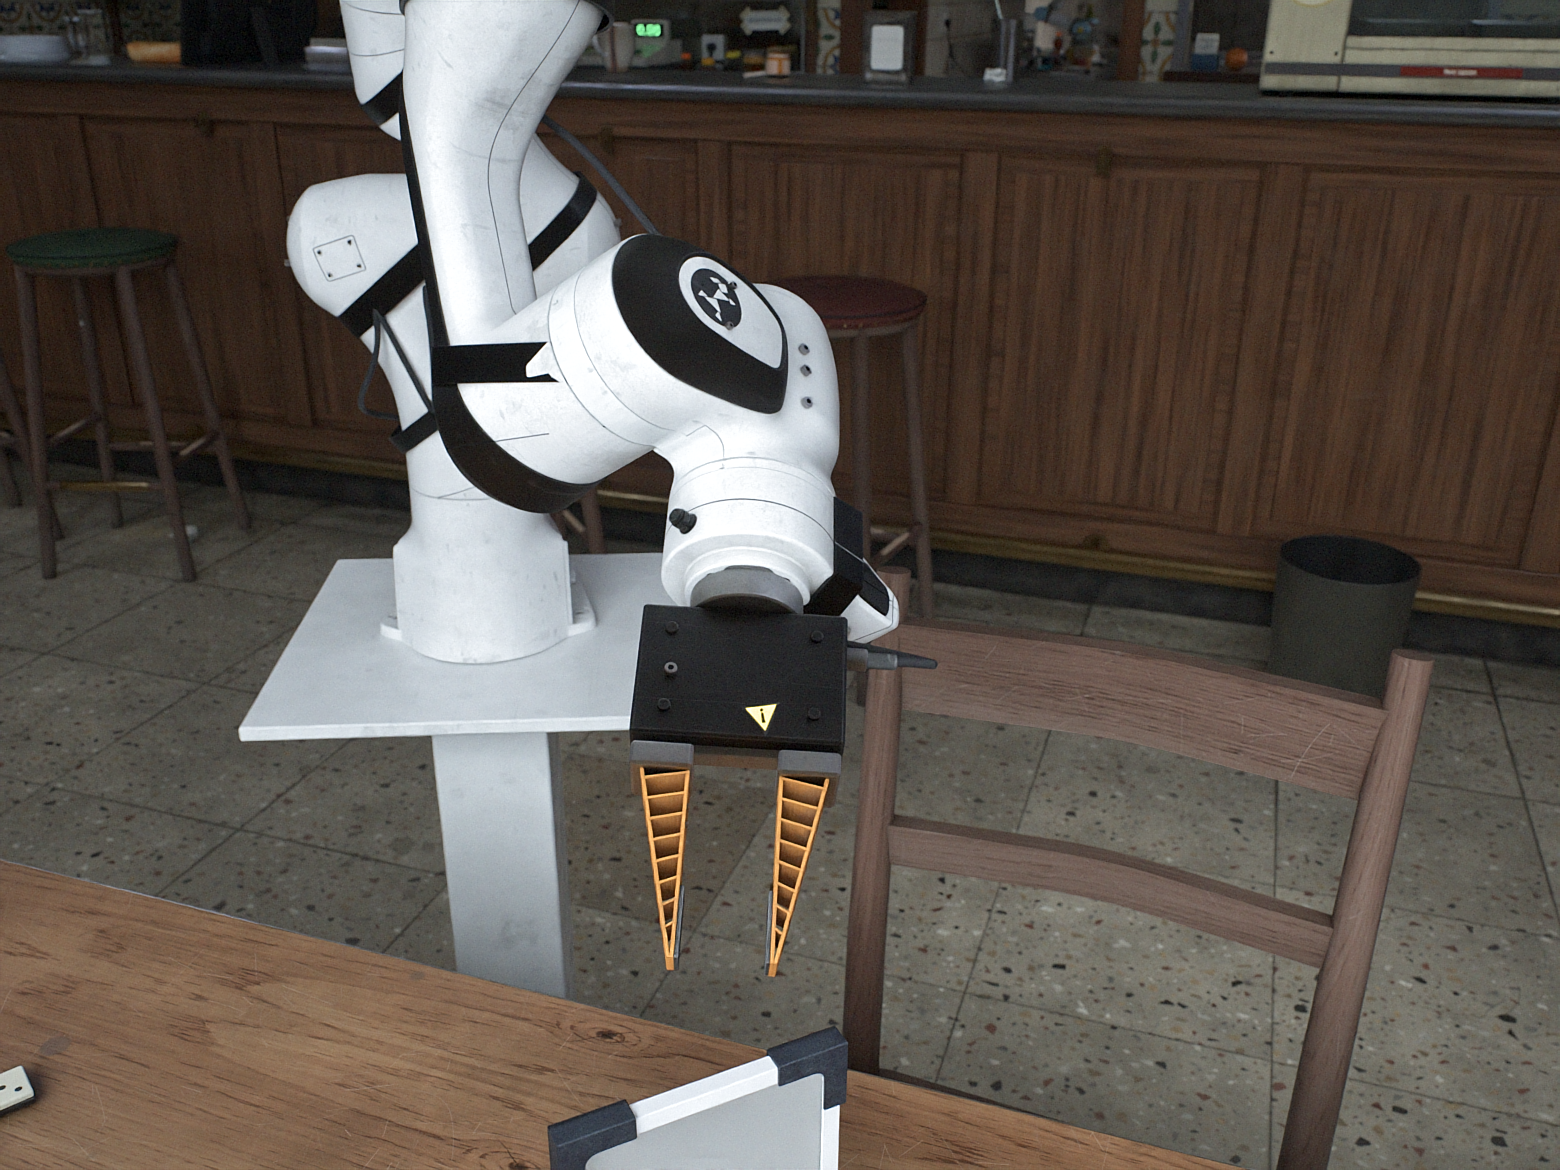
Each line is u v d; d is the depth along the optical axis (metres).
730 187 2.976
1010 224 2.812
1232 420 2.803
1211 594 2.984
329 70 3.253
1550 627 2.779
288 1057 0.725
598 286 0.650
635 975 1.916
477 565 1.133
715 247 3.026
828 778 0.620
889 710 1.025
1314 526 2.840
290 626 2.955
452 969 1.926
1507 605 2.597
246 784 2.370
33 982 0.779
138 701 2.642
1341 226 2.611
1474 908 2.065
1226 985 1.903
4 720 2.572
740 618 0.663
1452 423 2.677
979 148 2.761
